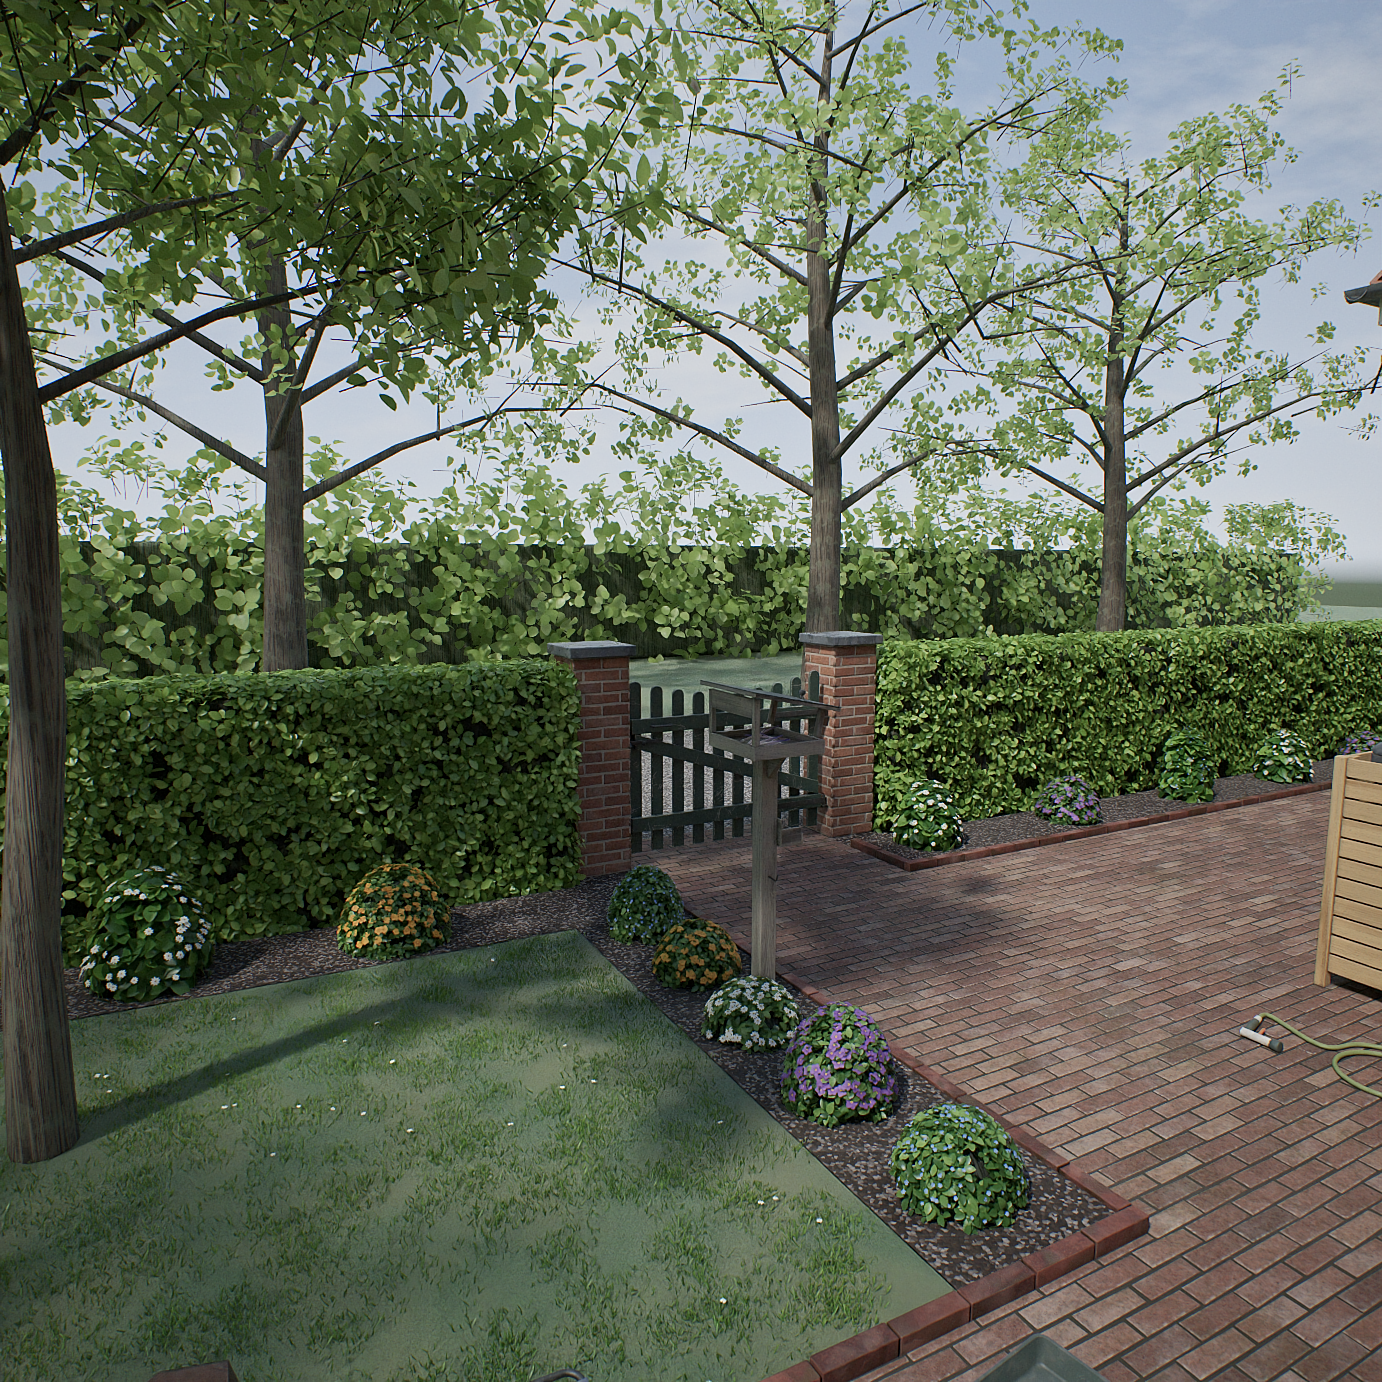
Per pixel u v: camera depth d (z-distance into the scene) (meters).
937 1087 3.121
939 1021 3.649
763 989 3.465
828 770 6.093
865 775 6.183
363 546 14.680
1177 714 7.332
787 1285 2.262
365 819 4.590
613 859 5.403
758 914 3.600
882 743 6.192
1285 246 10.848
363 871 4.565
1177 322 16.822
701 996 3.798
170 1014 3.625
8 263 2.410
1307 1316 2.178
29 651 2.577
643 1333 2.117
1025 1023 3.629
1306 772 7.449
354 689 4.586
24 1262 2.306
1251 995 3.848
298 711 4.365
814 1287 2.253
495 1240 2.414
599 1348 2.075
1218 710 7.552
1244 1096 3.107
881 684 6.091
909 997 3.852
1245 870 5.429
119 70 2.094
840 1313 2.156
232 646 13.854
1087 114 11.710
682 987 3.879
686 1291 2.244
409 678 4.636
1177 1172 2.720
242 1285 2.245
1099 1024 3.614
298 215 2.769
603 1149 2.801
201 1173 2.669
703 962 3.844
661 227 11.918
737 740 3.457
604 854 5.373
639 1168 2.712
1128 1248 2.413
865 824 6.229
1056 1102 3.087
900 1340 2.086
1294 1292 2.251
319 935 4.409
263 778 4.383
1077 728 6.820
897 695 6.001
